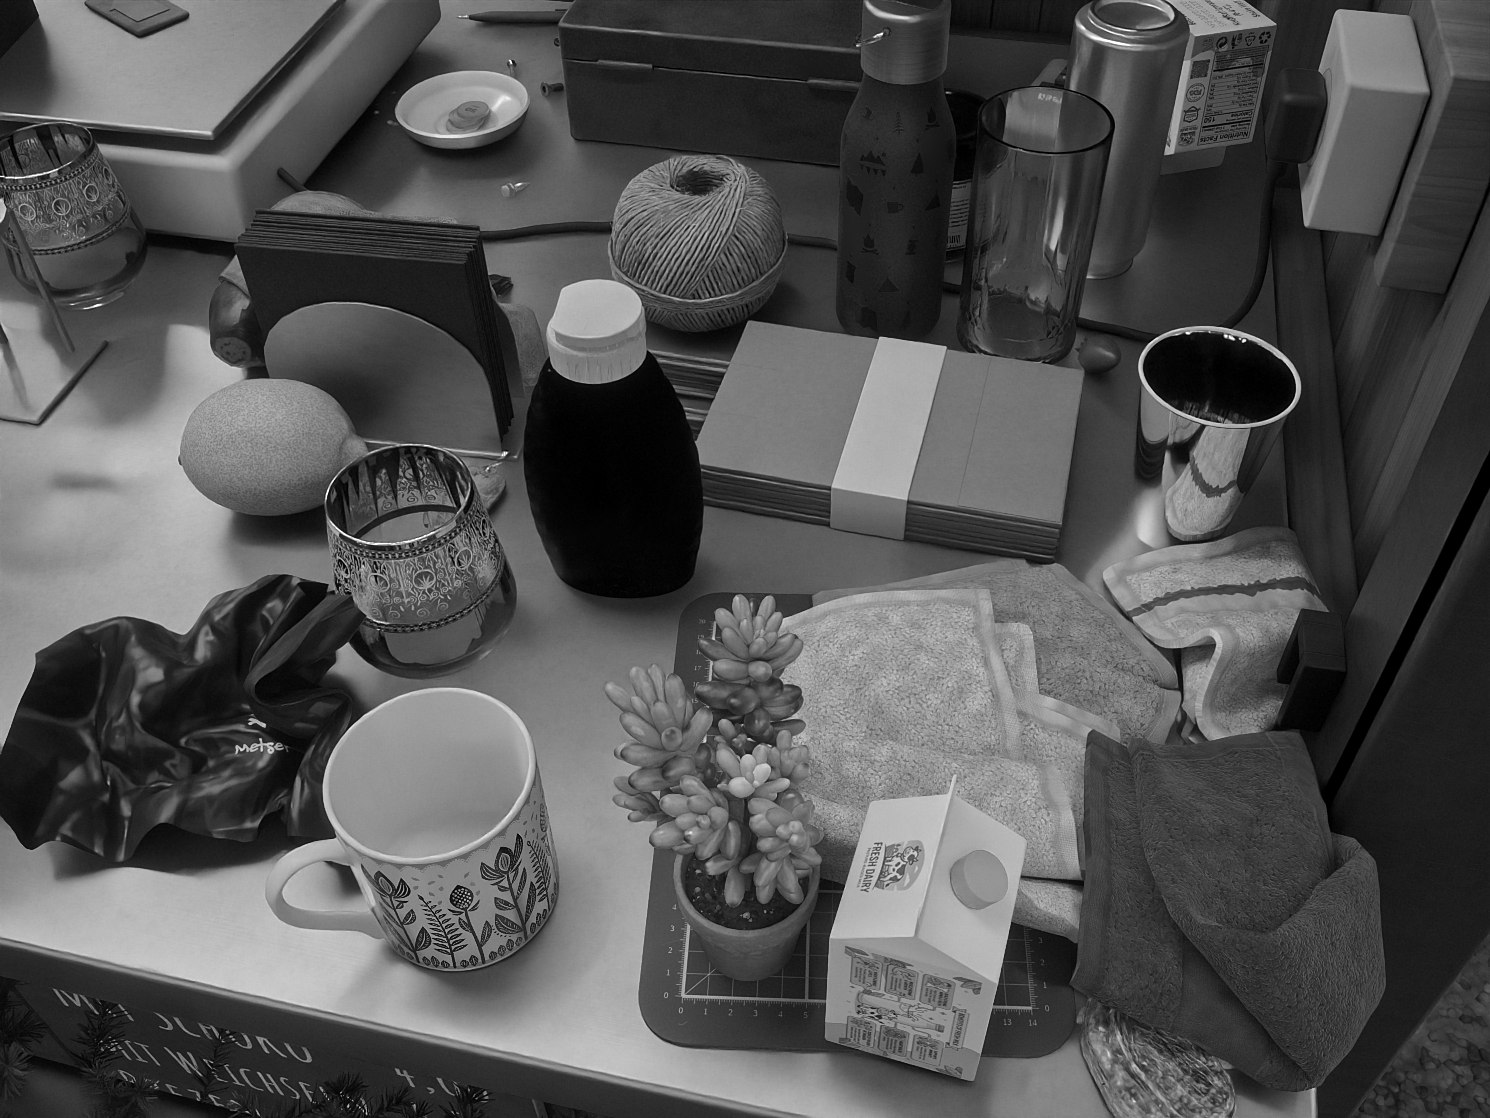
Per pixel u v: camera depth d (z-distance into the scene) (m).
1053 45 1.125
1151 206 0.874
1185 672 0.656
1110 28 0.787
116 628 0.655
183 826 0.595
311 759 0.583
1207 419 0.736
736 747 0.500
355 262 0.713
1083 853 0.587
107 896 0.600
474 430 0.781
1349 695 0.583
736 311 0.843
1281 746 0.603
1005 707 0.604
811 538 0.744
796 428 0.760
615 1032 0.555
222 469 0.715
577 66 0.988
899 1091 0.537
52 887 0.604
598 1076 0.544
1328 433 0.900
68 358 0.856
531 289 0.903
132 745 0.618
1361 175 0.701
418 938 0.555
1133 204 0.857
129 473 0.788
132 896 0.600
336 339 0.749
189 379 0.846
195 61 0.937
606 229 0.946
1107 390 0.824
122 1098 0.595
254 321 0.803
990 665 0.618
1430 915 0.606
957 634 0.630
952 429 0.757
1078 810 0.596
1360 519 0.830
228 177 0.885
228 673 0.648
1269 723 0.641
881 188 0.768
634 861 0.609
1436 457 0.513
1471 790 0.542
